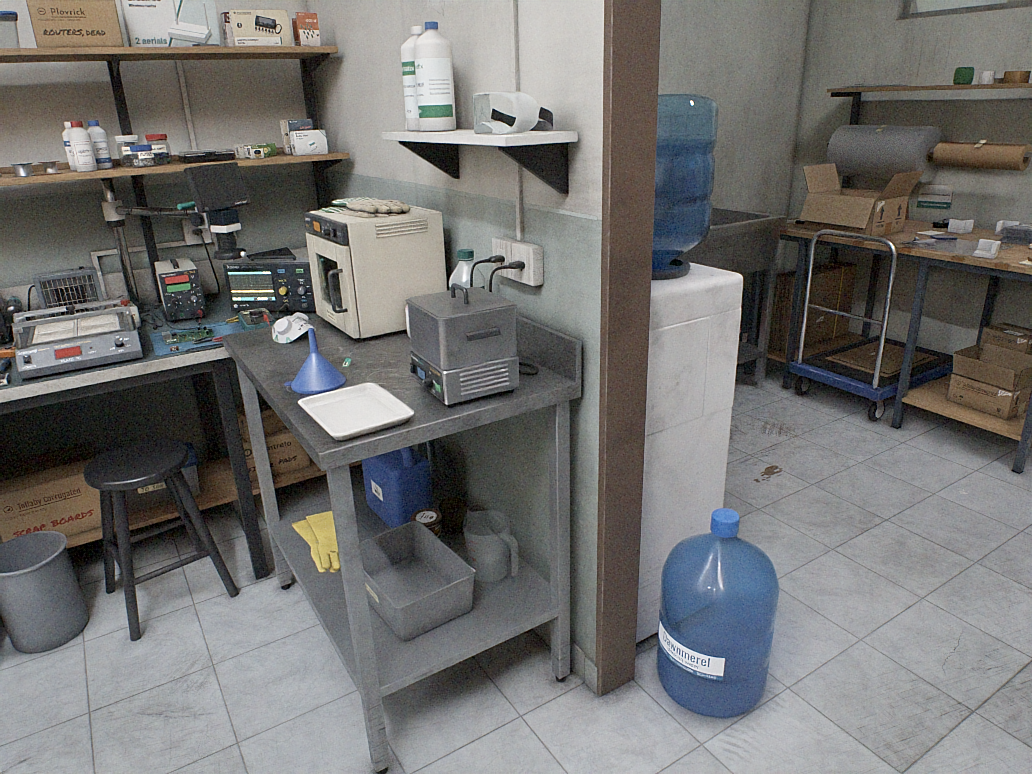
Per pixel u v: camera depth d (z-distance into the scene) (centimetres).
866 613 198.1
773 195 396.9
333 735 165.5
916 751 155.4
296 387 148.2
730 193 378.3
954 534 231.7
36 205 218.1
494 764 156.8
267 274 216.4
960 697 168.8
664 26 323.2
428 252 180.3
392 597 173.6
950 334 344.8
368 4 199.2
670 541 182.0
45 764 159.3
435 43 149.6
